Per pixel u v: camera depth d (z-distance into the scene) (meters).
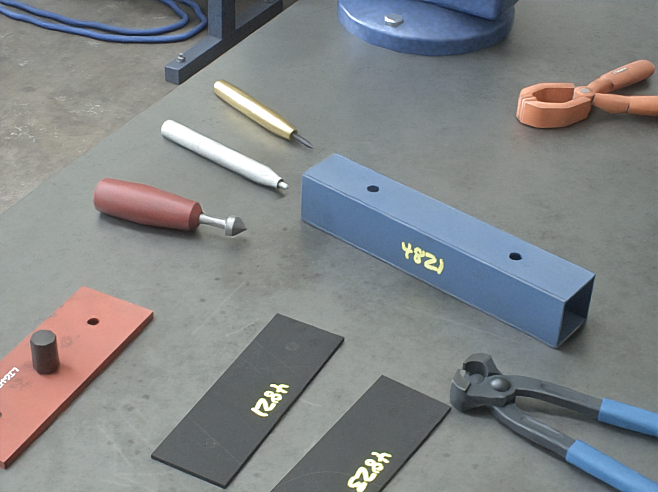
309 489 0.728
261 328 0.846
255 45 1.169
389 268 0.904
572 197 0.986
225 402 0.783
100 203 0.930
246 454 0.749
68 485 0.728
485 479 0.744
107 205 0.929
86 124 2.777
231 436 0.760
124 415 0.775
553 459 0.759
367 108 1.084
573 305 0.864
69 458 0.745
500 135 1.057
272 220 0.946
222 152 0.996
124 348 0.825
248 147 1.027
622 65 1.164
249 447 0.753
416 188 0.988
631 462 0.759
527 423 0.769
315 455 0.750
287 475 0.736
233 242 0.922
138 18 3.196
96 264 0.895
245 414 0.776
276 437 0.765
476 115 1.082
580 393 0.788
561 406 0.786
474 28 1.171
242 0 3.301
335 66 1.142
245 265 0.901
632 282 0.902
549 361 0.830
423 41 1.158
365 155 1.024
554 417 0.788
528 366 0.825
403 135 1.051
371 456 0.751
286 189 0.971
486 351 0.836
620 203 0.982
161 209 0.917
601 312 0.873
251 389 0.794
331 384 0.805
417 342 0.840
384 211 0.891
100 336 0.824
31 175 2.608
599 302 0.882
